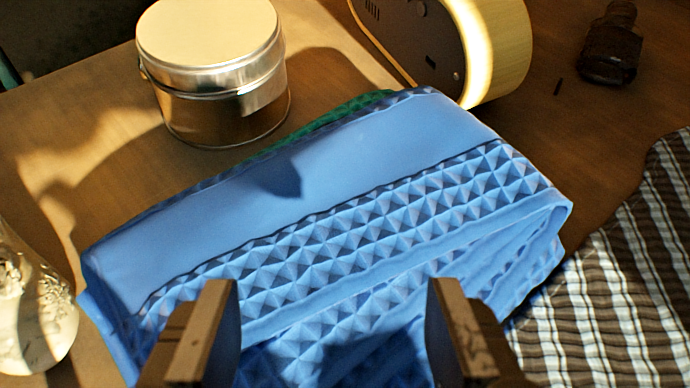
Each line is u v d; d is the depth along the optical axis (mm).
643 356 206
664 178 265
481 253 205
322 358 177
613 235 242
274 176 213
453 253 203
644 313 216
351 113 266
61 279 217
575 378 201
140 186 266
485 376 93
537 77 322
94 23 934
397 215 204
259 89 262
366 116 238
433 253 198
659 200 256
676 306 219
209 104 255
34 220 252
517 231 210
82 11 907
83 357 210
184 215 209
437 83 286
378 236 198
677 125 295
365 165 219
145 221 212
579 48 340
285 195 206
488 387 89
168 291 186
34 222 252
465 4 246
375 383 181
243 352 175
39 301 199
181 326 112
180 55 242
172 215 210
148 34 253
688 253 237
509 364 102
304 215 203
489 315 117
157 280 190
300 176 211
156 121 296
